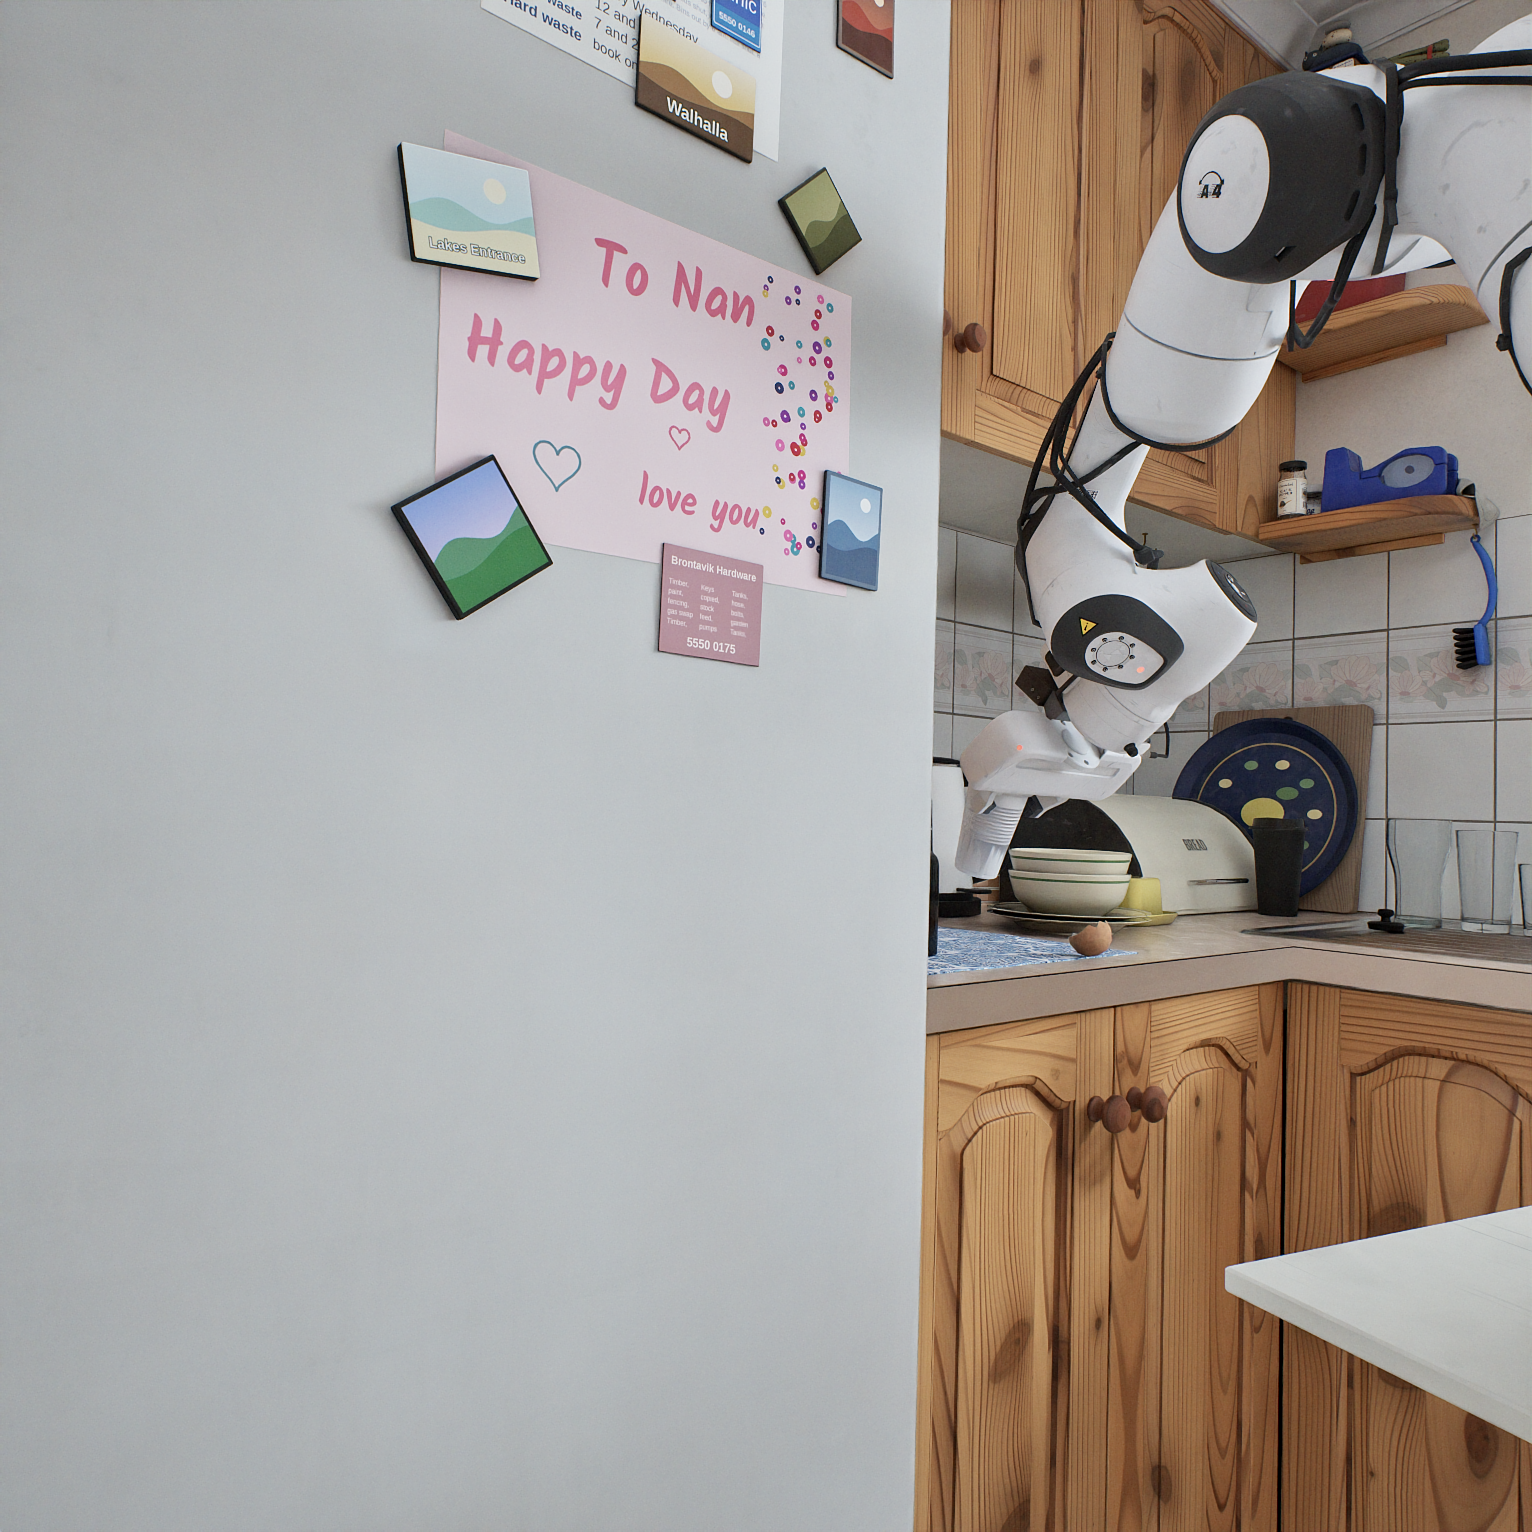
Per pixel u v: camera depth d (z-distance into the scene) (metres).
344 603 0.558
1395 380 1.857
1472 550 1.751
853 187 0.786
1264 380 0.785
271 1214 0.533
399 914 0.574
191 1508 0.510
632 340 0.667
